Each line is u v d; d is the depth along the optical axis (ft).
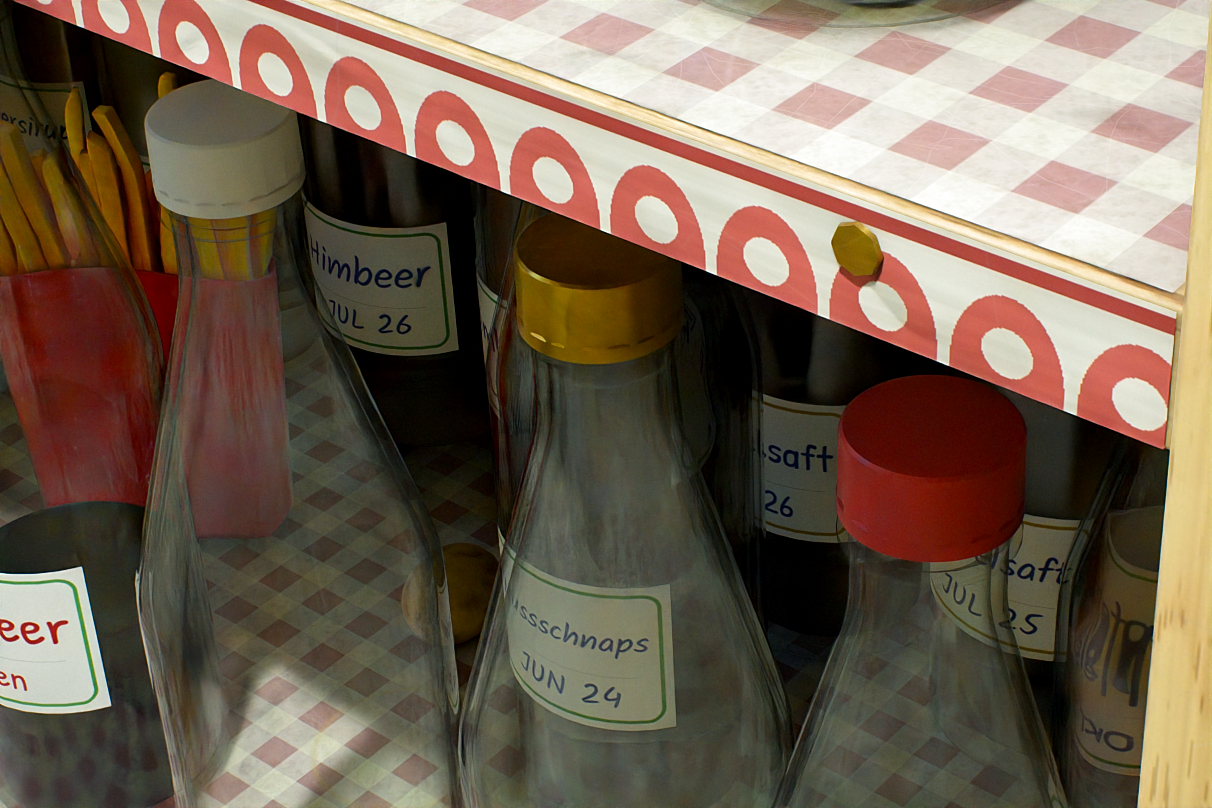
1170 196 1.108
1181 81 1.194
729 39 1.252
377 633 2.693
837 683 2.592
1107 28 1.242
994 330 1.108
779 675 2.607
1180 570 1.087
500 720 2.570
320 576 2.777
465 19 1.284
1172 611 1.101
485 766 2.516
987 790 2.454
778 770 2.491
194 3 1.380
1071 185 1.120
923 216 1.108
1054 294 1.076
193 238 2.630
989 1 1.273
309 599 2.745
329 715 2.589
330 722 2.580
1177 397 1.044
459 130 1.283
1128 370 1.069
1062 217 1.098
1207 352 1.022
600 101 1.209
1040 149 1.147
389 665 2.649
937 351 1.137
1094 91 1.190
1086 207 1.104
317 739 2.560
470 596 2.625
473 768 2.514
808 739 2.526
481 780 2.499
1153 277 1.055
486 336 2.683
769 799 2.458
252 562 2.804
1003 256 1.085
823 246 1.153
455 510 2.864
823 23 1.261
